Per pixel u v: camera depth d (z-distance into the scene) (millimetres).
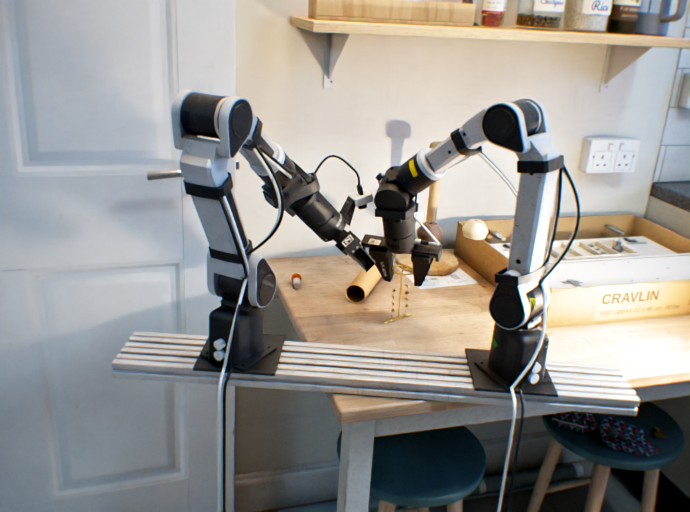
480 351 1189
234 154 928
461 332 1332
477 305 1454
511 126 981
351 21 1363
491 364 1121
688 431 1818
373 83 1577
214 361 1106
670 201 1841
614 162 1800
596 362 1254
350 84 1563
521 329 1075
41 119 1287
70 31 1250
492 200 1780
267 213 1616
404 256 1654
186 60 1330
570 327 1383
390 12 1378
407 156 1667
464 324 1366
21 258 1363
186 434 1626
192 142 935
